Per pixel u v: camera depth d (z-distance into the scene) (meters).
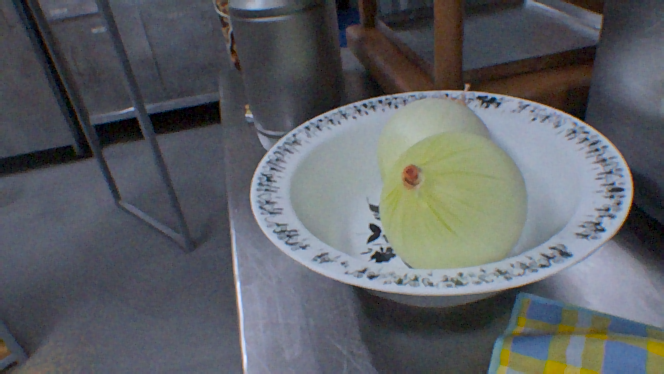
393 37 0.579
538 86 0.450
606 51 0.341
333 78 0.467
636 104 0.325
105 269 1.663
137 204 1.976
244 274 0.355
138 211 1.884
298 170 0.354
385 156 0.346
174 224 1.832
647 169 0.329
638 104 0.324
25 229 1.921
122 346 1.377
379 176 0.406
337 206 0.380
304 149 0.371
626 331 0.272
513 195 0.256
